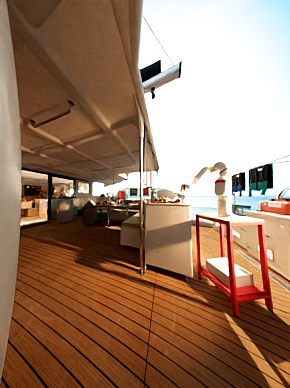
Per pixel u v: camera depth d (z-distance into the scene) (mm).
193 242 1874
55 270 1197
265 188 1637
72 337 657
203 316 756
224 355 602
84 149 1958
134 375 533
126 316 744
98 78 817
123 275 1095
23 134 1556
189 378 532
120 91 903
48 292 940
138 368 550
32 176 4530
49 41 662
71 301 853
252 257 1477
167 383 518
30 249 1687
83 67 760
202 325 709
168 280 1036
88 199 5171
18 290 981
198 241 1057
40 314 783
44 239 2053
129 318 733
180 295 891
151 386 510
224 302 856
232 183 2368
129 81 832
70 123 1288
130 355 585
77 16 579
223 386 523
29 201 4351
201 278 1073
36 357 601
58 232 2427
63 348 620
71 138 1581
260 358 609
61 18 589
